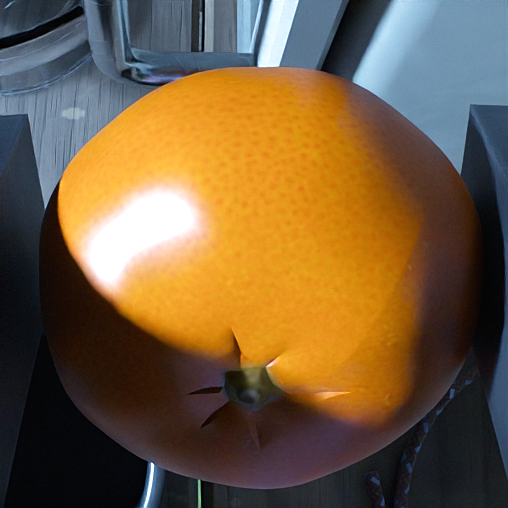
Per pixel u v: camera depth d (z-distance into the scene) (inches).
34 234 4.04
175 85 3.51
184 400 3.41
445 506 10.57
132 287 3.20
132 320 3.23
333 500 10.46
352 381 3.29
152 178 3.19
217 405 3.43
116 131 3.46
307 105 3.28
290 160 3.12
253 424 3.47
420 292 3.18
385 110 3.47
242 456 3.54
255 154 3.13
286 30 6.40
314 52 6.76
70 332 3.45
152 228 3.17
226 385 3.36
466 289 3.40
